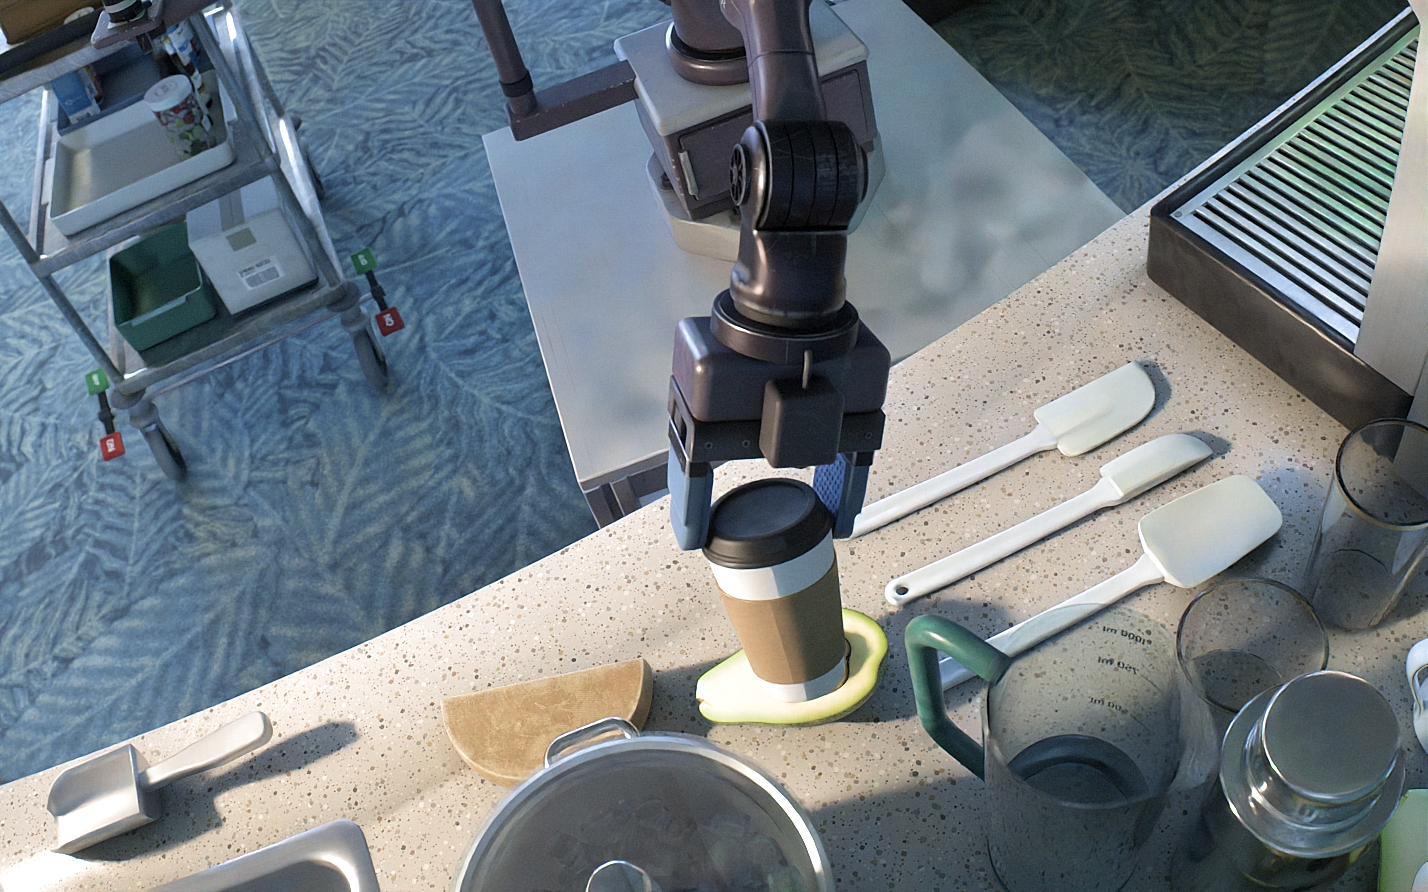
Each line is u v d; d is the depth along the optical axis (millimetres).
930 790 519
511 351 2179
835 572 489
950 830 495
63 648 1786
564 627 688
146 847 604
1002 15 2635
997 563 629
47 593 1912
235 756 629
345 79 3370
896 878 482
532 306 1069
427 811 593
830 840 513
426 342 2272
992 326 796
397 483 1958
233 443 2160
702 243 1047
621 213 1151
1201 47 2282
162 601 1840
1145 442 662
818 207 469
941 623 437
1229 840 338
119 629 1802
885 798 524
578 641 676
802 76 502
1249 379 669
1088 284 796
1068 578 602
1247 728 357
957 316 892
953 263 945
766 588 475
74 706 1667
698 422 479
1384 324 536
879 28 1294
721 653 639
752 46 526
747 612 482
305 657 1669
